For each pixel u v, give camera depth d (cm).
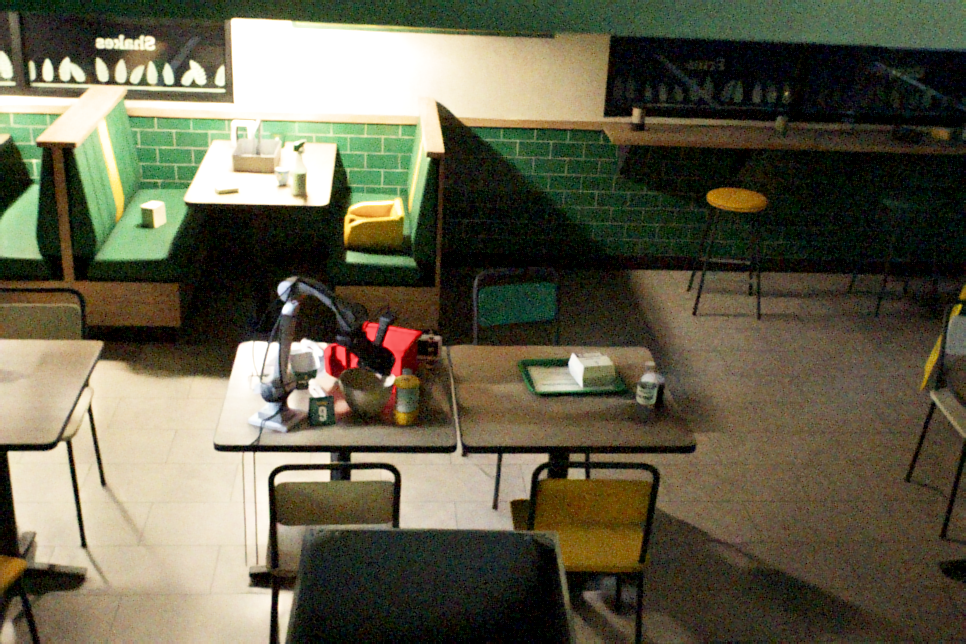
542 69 685.9
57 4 63.2
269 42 666.6
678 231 731.6
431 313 609.0
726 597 429.6
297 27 664.2
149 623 399.1
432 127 618.6
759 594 432.4
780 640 408.4
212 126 681.4
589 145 705.3
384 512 347.9
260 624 401.7
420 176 607.4
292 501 341.5
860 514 487.0
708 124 707.4
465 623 313.5
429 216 589.0
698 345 636.9
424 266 630.5
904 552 462.8
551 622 302.5
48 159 561.6
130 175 659.2
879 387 600.2
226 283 683.1
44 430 364.5
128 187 651.4
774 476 511.9
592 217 723.1
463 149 699.6
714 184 721.7
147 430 520.3
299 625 279.0
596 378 410.0
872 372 616.5
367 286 600.3
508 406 395.6
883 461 529.3
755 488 501.8
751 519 479.1
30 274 582.2
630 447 374.9
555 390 407.6
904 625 419.9
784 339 650.5
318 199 592.2
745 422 557.1
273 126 684.5
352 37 669.5
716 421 556.5
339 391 399.2
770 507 488.3
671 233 731.7
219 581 422.6
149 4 63.6
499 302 490.4
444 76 682.6
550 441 374.9
